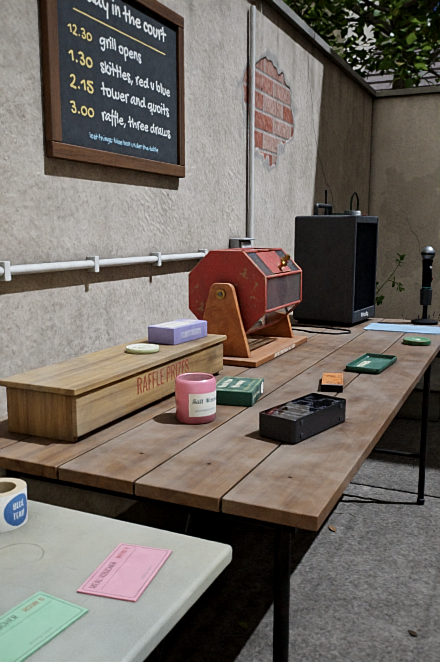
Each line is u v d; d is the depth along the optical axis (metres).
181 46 1.916
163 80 1.852
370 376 1.613
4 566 0.701
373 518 2.484
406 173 4.364
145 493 0.931
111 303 1.711
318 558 2.179
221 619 1.838
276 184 2.792
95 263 1.588
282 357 1.852
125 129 1.694
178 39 1.901
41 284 1.454
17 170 1.361
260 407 1.330
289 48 2.825
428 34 8.051
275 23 2.653
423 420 2.550
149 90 1.788
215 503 0.884
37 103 1.403
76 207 1.550
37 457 1.036
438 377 3.802
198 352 1.499
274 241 2.817
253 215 2.511
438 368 4.050
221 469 0.985
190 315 2.134
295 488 0.913
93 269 1.592
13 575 0.682
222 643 1.731
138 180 1.791
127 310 1.784
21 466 1.027
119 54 1.647
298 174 3.054
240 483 0.931
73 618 0.603
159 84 1.834
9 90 1.325
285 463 1.011
